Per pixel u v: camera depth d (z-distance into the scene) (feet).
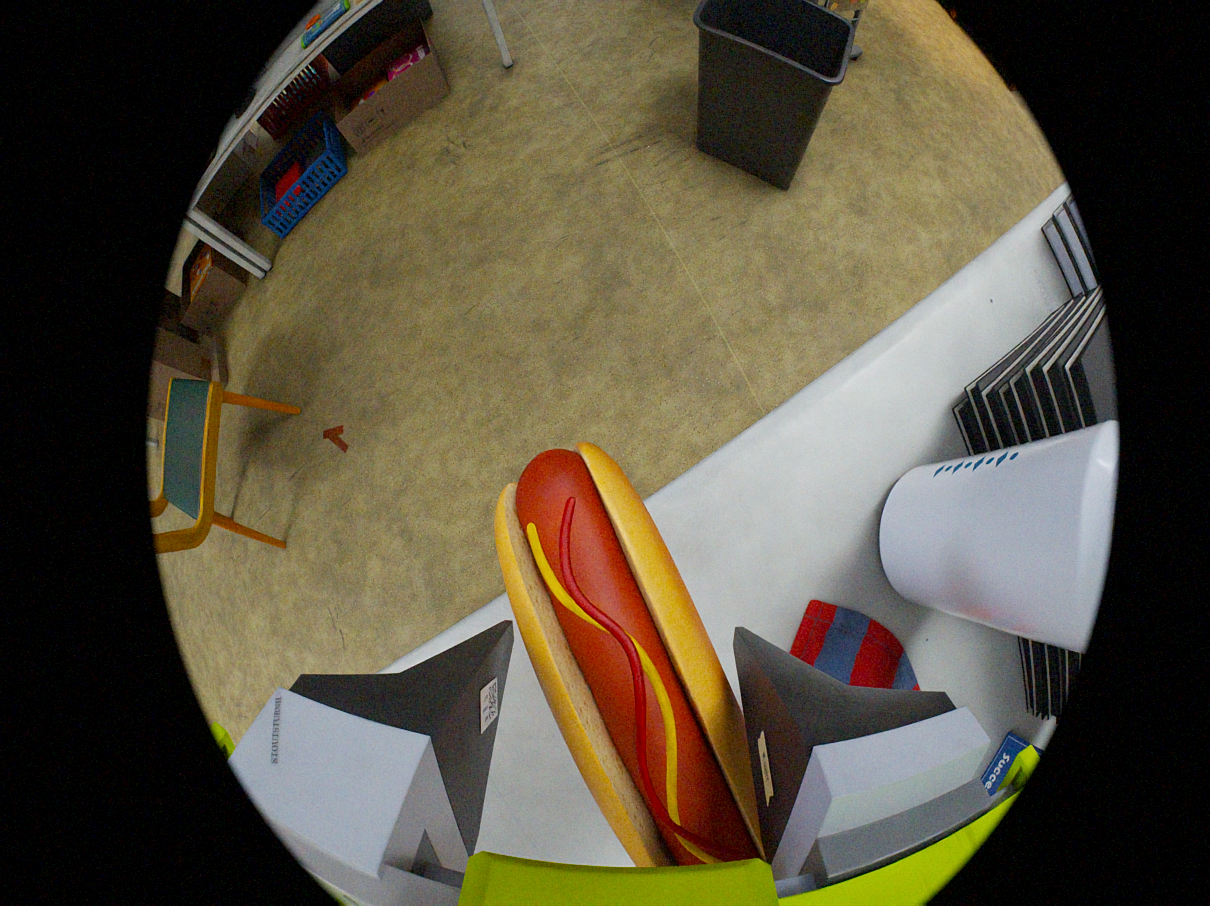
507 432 4.276
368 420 4.388
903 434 0.758
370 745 0.198
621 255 4.396
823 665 0.716
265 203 4.929
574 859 0.707
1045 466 0.338
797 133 3.501
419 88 4.470
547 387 4.298
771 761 0.281
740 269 4.311
